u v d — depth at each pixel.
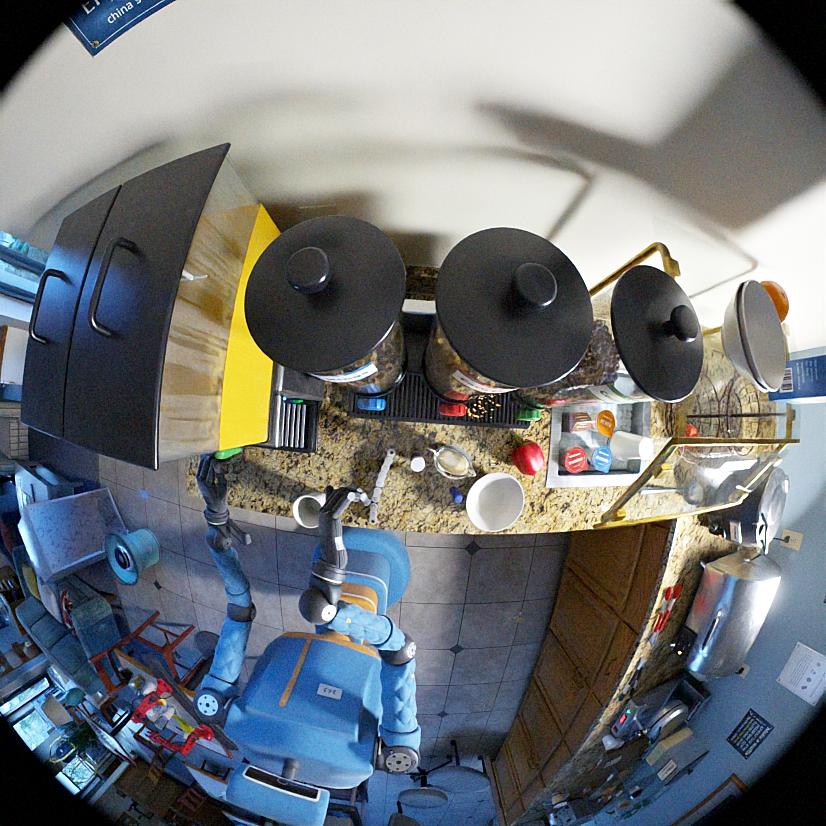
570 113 0.211
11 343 0.767
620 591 0.961
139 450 0.200
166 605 1.597
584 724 0.776
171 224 0.210
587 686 0.913
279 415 0.473
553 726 0.986
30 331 0.176
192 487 0.744
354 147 0.314
